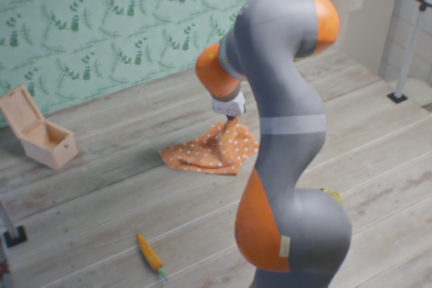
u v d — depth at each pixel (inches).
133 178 64.99
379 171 65.23
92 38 72.02
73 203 61.92
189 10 77.47
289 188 37.94
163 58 80.40
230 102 58.65
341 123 72.68
